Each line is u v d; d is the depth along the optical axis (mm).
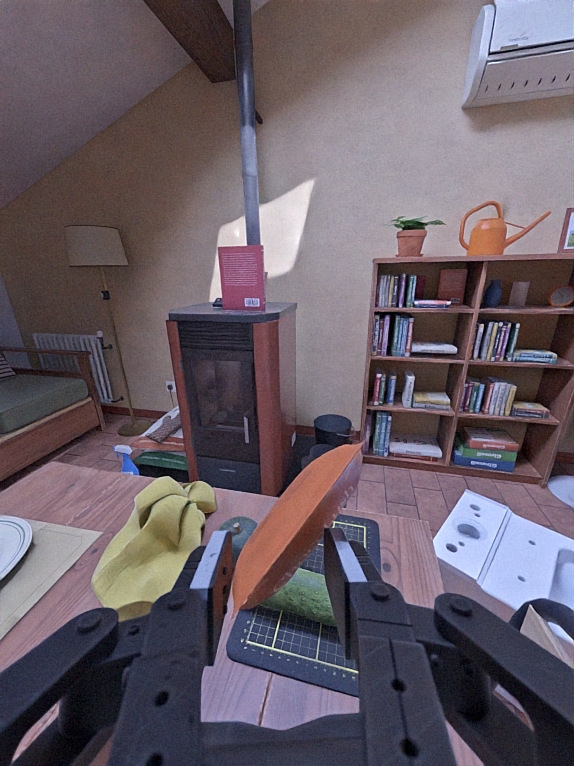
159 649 65
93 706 67
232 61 1588
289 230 1832
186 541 456
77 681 63
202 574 92
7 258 2374
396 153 1588
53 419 1979
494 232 1412
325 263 1847
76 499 581
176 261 2063
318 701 305
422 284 1652
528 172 1493
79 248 1810
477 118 1470
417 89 1485
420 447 1870
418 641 73
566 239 1426
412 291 1554
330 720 53
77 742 65
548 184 1491
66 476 647
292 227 1823
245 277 1301
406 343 1646
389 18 1425
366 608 76
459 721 70
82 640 68
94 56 1438
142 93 1740
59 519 535
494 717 69
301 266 1885
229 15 1498
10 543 468
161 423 1951
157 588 409
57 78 1472
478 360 1576
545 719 54
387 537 489
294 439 1863
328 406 2162
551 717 53
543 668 60
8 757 51
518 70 1274
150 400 2519
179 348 1379
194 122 1757
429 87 1473
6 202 2197
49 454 2081
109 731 70
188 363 1391
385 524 513
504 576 805
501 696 880
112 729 71
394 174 1619
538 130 1435
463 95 1437
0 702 55
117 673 69
